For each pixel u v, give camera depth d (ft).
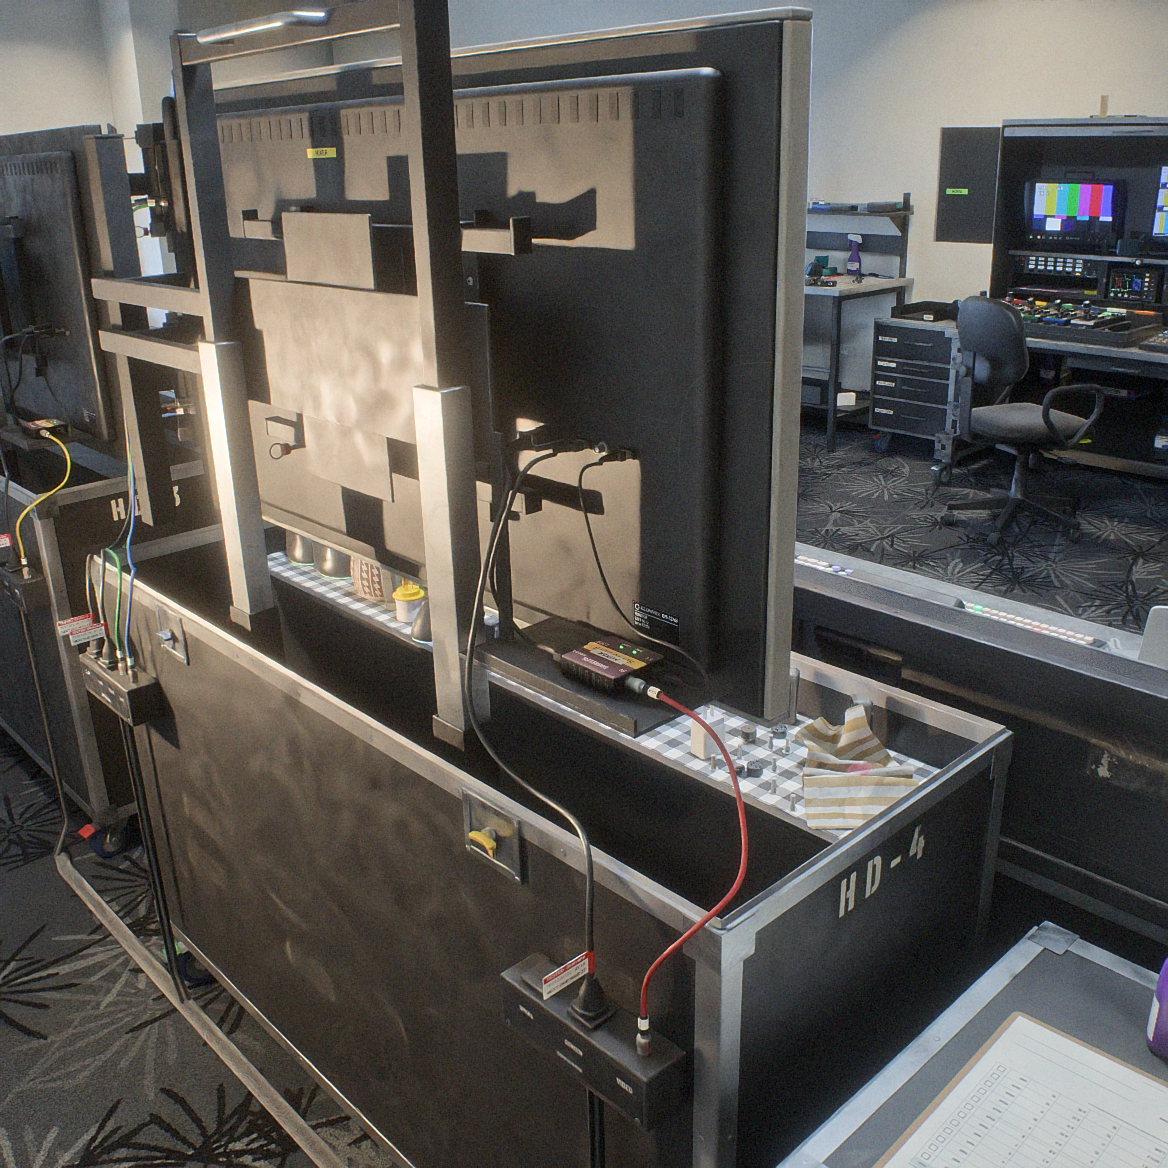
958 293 20.579
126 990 7.753
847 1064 4.310
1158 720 4.272
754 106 3.563
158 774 6.983
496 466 4.275
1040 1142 3.592
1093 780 4.533
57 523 8.119
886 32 20.236
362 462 5.003
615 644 4.234
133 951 8.002
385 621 6.538
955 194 18.423
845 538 16.266
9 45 26.826
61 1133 6.575
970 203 18.306
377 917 5.218
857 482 18.899
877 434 20.591
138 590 6.388
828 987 4.043
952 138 18.191
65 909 8.616
